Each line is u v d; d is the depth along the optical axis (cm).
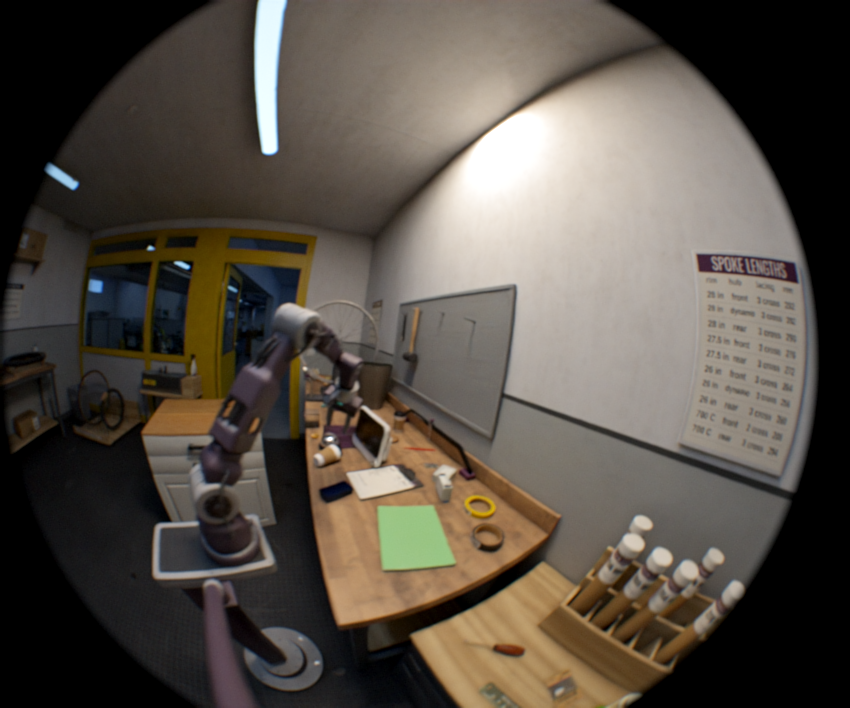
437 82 52.0
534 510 54.2
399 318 163.3
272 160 106.2
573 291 52.9
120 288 414.9
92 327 209.6
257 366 31.8
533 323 66.3
